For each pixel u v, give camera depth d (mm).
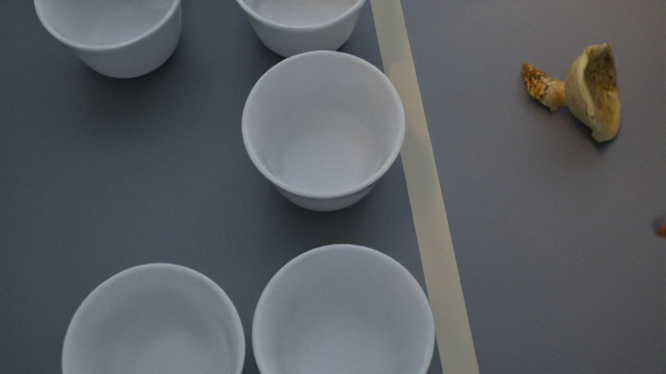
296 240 436
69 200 446
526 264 430
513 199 445
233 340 367
